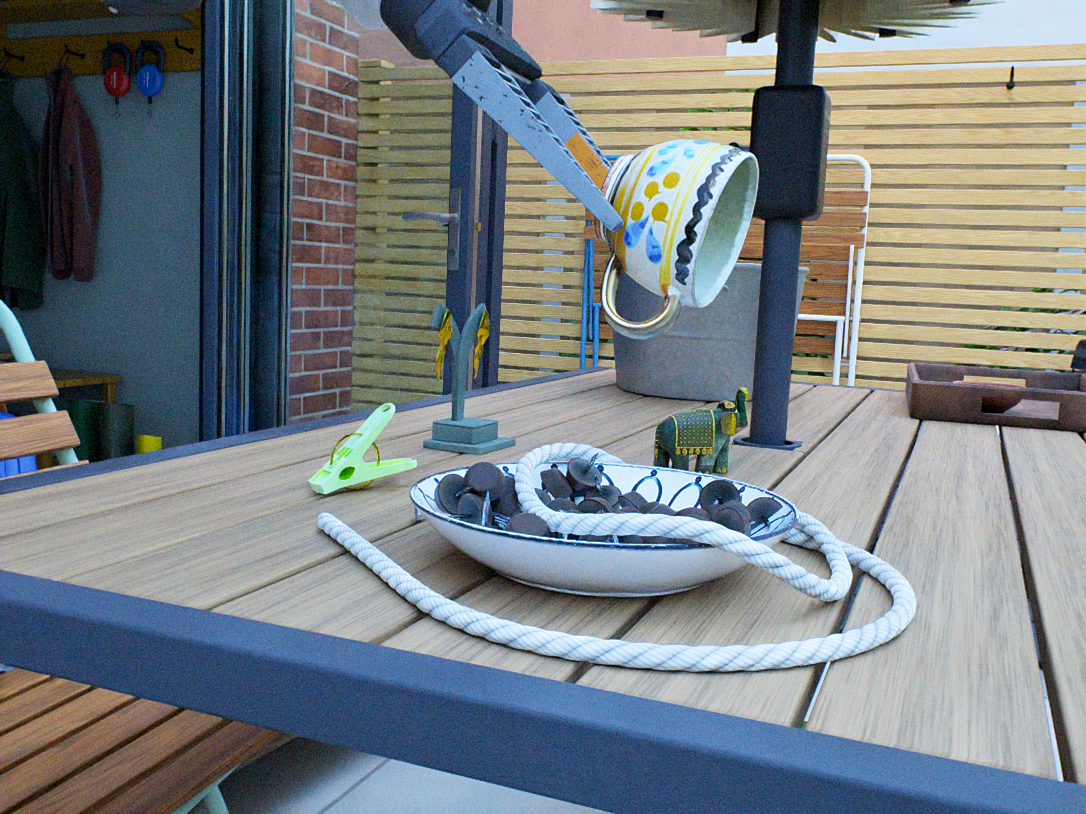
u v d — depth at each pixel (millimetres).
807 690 445
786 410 1090
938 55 3085
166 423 3933
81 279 3864
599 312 3509
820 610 540
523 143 557
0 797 872
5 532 620
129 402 3991
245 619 486
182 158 3785
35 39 3965
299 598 521
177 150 3790
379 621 493
